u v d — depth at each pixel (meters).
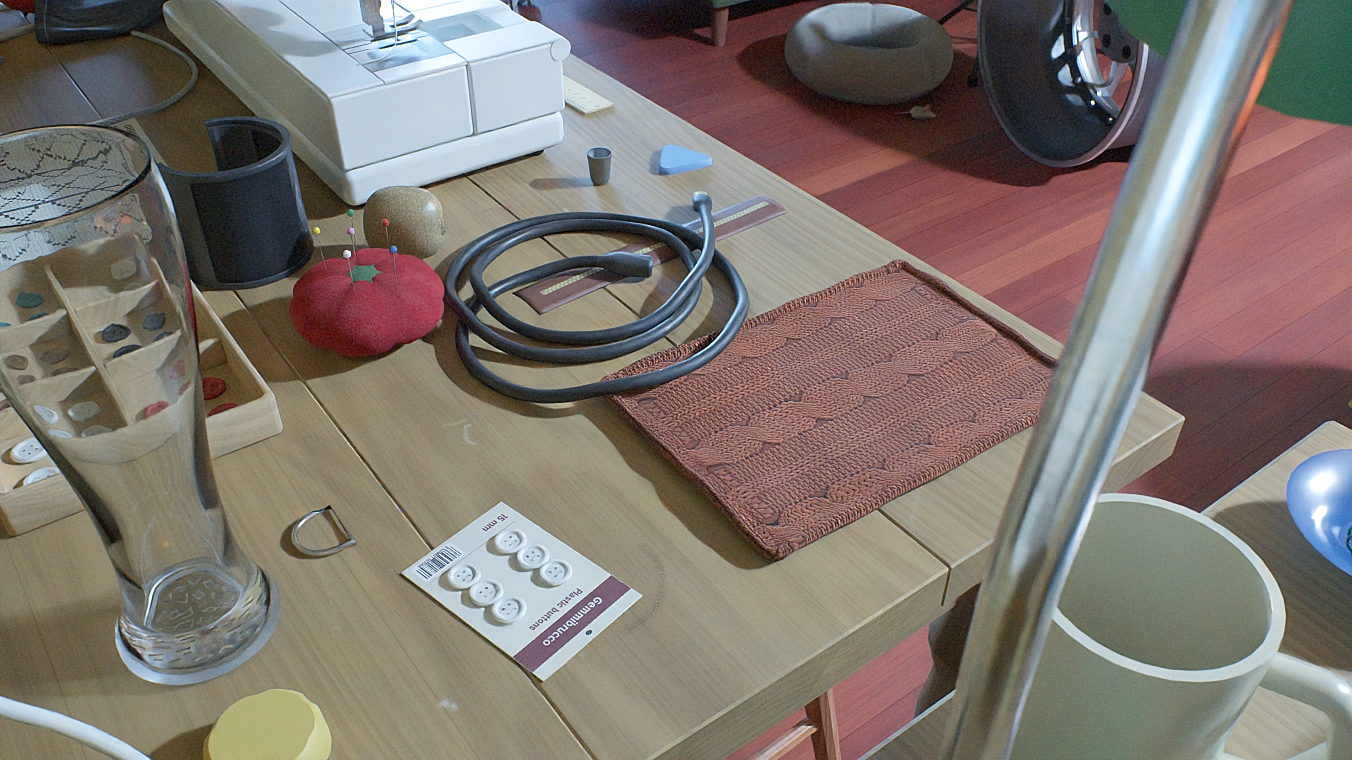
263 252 0.671
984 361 0.621
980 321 0.650
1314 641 0.464
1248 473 1.667
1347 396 1.819
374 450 0.564
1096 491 0.160
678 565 0.506
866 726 1.307
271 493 0.538
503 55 0.754
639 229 0.727
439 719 0.439
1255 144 2.558
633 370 0.607
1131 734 0.350
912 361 0.620
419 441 0.570
